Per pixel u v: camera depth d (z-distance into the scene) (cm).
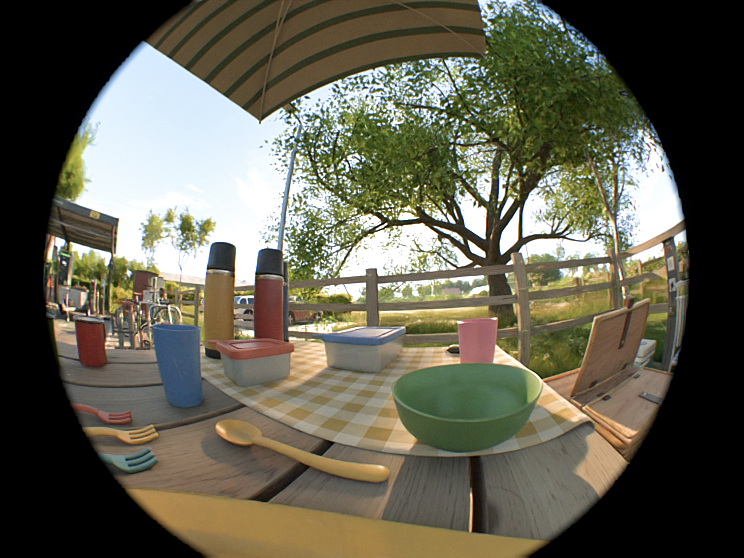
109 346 106.8
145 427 6.0
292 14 34.1
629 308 13.3
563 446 6.1
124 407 6.1
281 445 11.6
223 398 19.7
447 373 21.7
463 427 9.2
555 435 7.9
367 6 34.2
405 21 43.2
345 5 32.9
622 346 14.1
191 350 16.7
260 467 9.3
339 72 74.6
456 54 58.2
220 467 7.5
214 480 5.8
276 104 95.3
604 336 16.7
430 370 21.9
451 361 40.7
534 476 5.1
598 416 9.7
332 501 7.1
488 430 8.6
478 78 138.4
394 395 14.7
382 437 15.5
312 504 6.6
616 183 152.7
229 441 10.9
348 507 6.6
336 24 45.0
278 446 11.4
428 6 28.6
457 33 43.5
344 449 13.7
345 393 27.2
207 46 28.2
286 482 9.1
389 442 14.6
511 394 15.2
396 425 17.7
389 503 7.0
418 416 11.3
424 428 11.0
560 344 188.7
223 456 9.0
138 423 6.0
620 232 279.7
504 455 9.0
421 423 11.1
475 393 19.0
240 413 17.2
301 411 20.5
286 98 90.7
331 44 57.5
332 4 31.4
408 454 12.5
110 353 13.9
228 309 41.2
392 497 7.5
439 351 51.8
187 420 11.8
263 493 6.8
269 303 47.5
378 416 20.0
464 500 5.9
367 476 9.5
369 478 9.3
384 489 8.5
